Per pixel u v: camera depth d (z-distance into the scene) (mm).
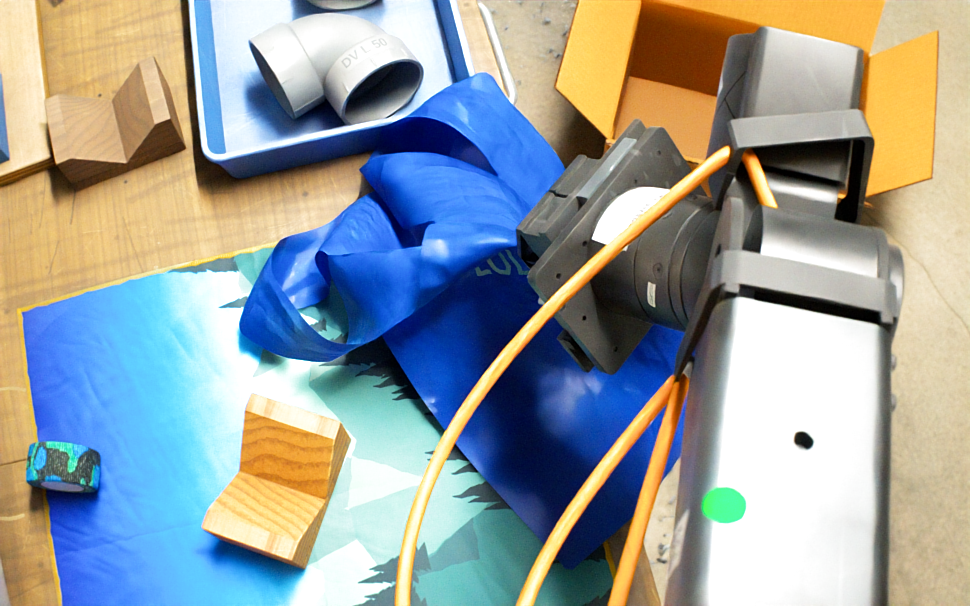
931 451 1524
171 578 653
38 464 631
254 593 649
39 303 724
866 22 1488
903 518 1489
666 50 1666
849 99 400
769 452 292
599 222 491
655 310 468
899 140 1403
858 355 313
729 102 431
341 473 677
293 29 725
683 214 457
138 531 664
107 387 701
